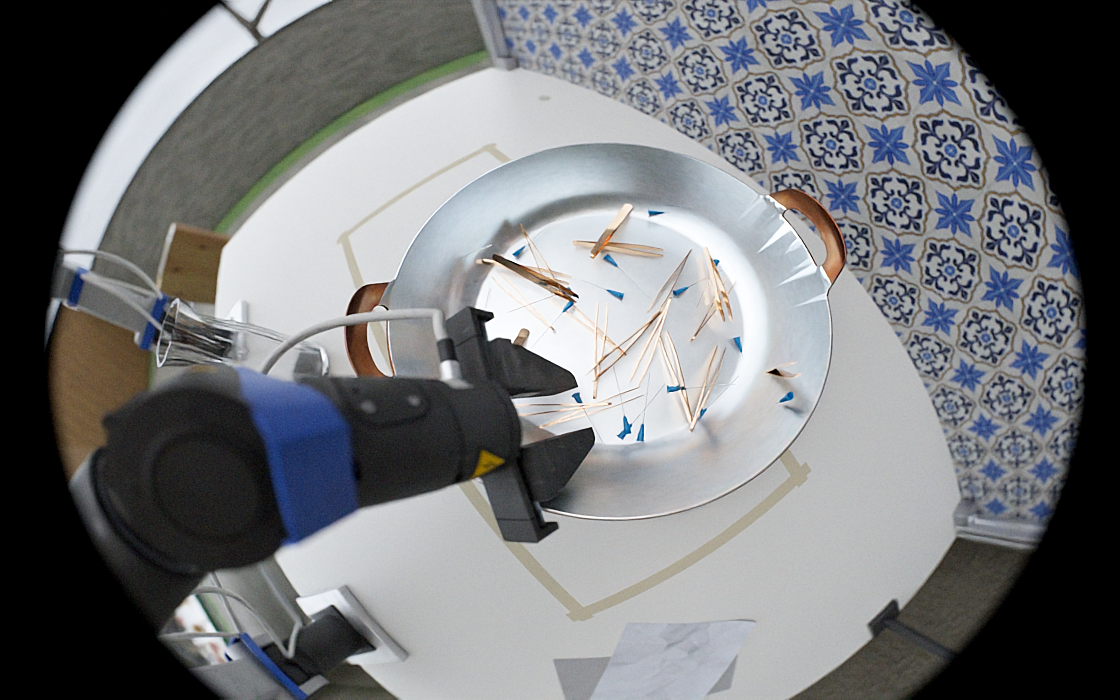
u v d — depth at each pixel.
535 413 0.247
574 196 0.305
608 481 0.211
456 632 0.206
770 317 0.250
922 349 0.212
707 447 0.221
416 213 0.350
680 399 0.258
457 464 0.107
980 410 0.131
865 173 0.172
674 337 0.273
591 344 0.278
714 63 0.206
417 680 0.175
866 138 0.141
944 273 0.144
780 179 0.283
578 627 0.204
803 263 0.210
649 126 0.367
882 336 0.251
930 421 0.210
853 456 0.222
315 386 0.076
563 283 0.296
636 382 0.266
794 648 0.152
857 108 0.123
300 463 0.052
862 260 0.249
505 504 0.144
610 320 0.283
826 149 0.194
